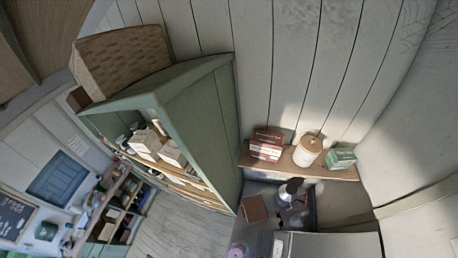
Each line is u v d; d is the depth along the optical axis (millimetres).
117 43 152
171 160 400
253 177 927
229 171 467
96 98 221
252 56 298
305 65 264
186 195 971
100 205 829
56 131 550
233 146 480
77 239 475
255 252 555
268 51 273
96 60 127
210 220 1465
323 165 404
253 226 700
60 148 603
